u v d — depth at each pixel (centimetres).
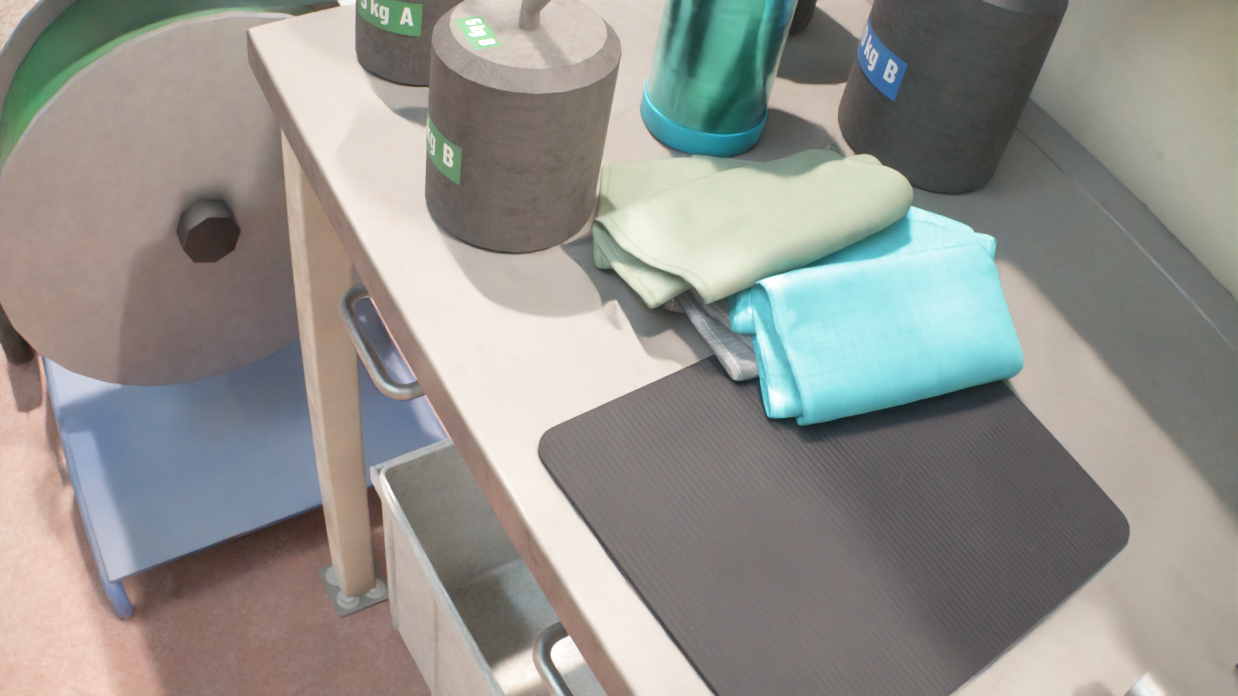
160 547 109.5
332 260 78.1
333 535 108.5
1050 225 62.0
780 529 44.2
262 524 113.9
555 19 48.3
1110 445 50.7
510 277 52.0
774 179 53.4
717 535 43.6
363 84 60.7
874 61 58.8
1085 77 66.5
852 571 43.3
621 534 43.0
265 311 107.7
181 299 99.6
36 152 77.4
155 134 83.9
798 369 46.7
